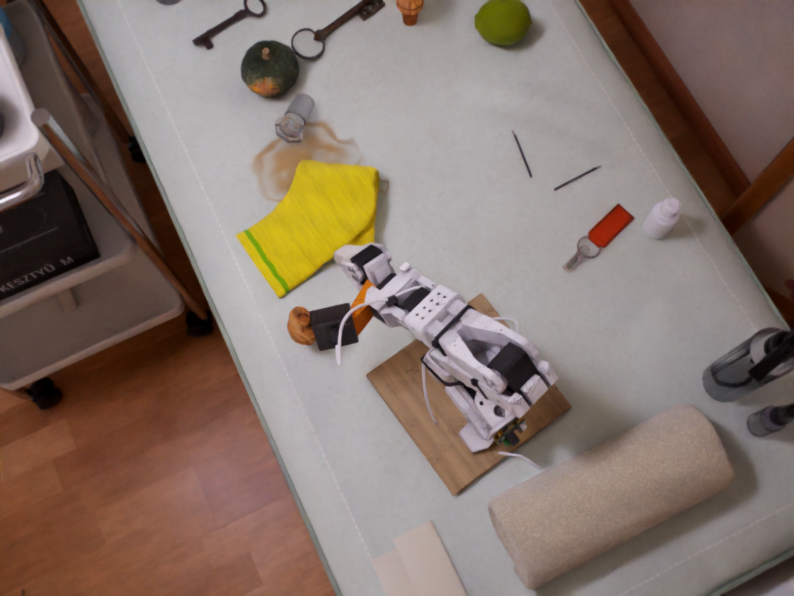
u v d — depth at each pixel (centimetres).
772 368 80.3
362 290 88.1
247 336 101.5
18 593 156.4
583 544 85.8
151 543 158.9
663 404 97.8
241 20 113.2
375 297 86.7
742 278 103.6
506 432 88.5
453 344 78.6
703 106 179.0
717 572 93.5
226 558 158.0
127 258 123.5
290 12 113.6
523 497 87.4
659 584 92.3
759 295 103.4
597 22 191.9
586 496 86.2
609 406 98.0
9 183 102.4
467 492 95.0
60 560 158.0
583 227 104.3
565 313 101.1
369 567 92.7
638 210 104.9
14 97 96.2
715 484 88.6
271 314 101.5
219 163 107.1
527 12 107.4
